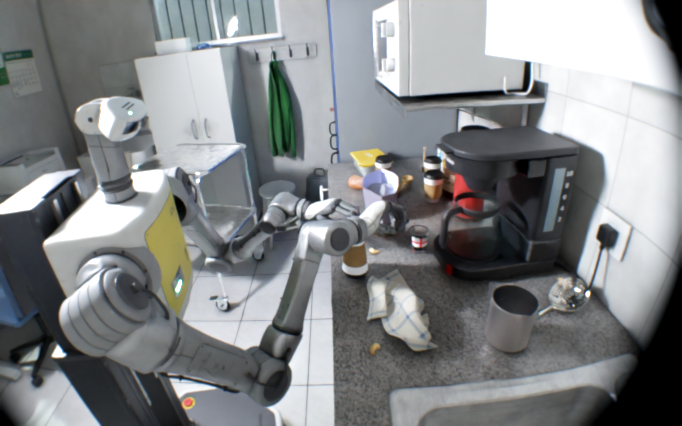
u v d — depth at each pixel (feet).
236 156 7.846
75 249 1.724
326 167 9.482
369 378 1.897
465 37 2.816
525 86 3.017
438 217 3.472
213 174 8.055
